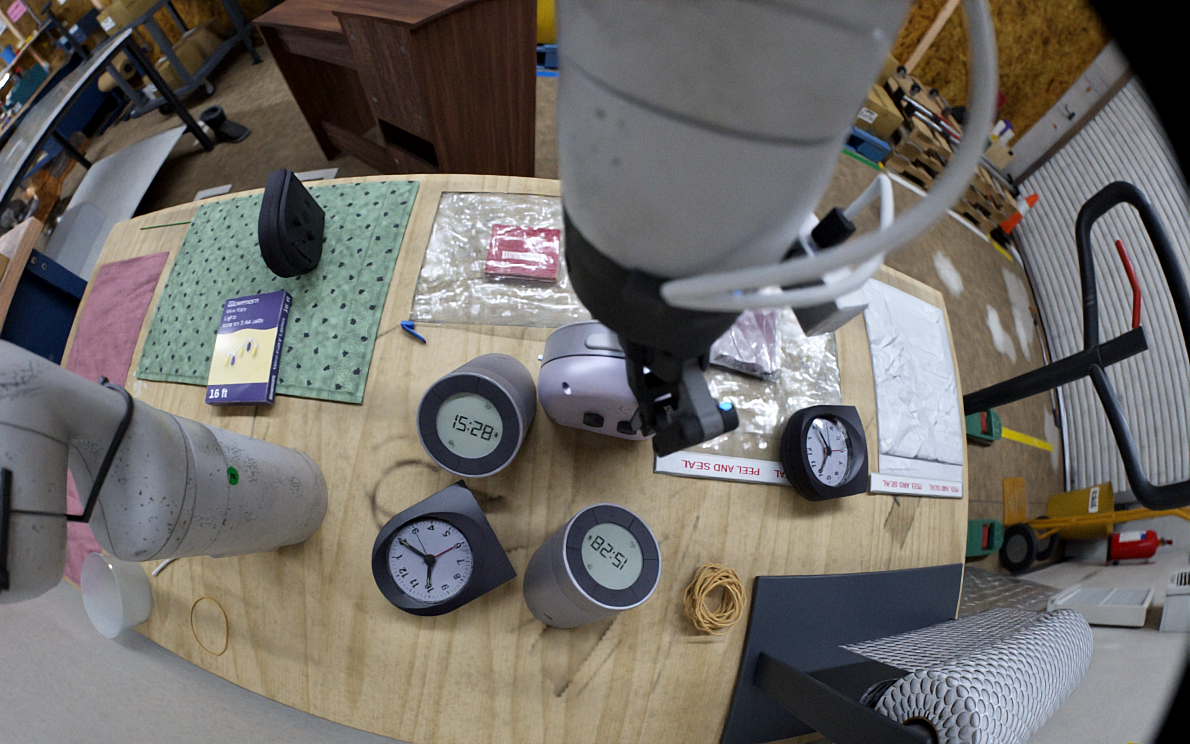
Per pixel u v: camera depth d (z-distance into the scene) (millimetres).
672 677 310
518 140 1067
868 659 286
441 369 371
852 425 311
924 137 1045
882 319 364
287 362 374
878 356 355
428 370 371
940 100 1133
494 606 330
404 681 318
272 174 319
